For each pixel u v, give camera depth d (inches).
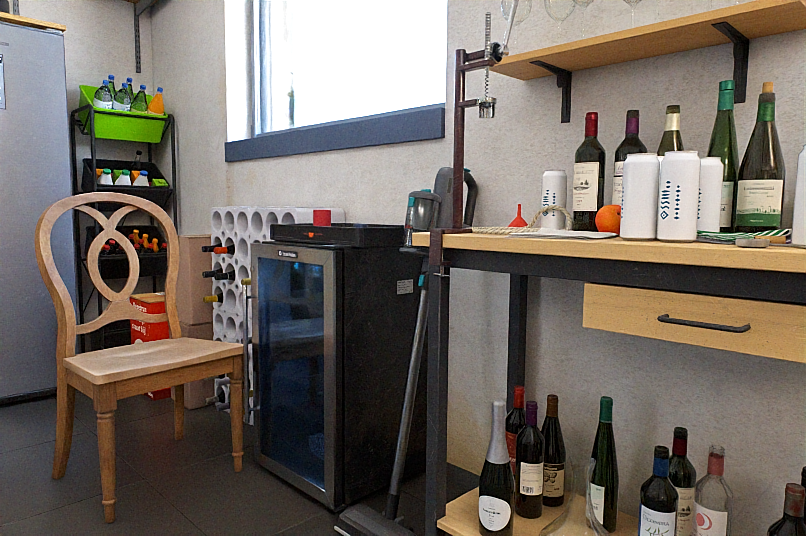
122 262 128.05
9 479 78.06
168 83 135.56
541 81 64.32
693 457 55.09
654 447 57.75
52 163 107.11
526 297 65.67
